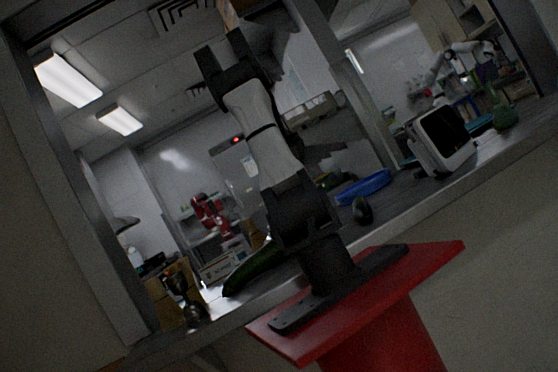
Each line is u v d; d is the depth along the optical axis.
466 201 0.999
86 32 2.945
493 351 0.998
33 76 0.986
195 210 6.033
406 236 0.981
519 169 1.017
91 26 2.908
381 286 0.505
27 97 0.888
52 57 2.838
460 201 0.998
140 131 6.235
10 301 0.884
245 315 0.742
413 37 7.520
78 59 3.249
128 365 0.721
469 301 0.994
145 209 6.380
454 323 0.989
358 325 0.451
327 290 0.544
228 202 7.105
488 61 4.685
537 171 1.023
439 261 0.491
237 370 0.934
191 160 7.061
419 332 0.535
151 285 0.848
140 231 6.363
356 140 2.547
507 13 1.127
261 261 0.906
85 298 0.903
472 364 0.992
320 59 2.567
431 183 0.887
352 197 1.243
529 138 0.808
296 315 0.534
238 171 6.377
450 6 4.491
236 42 0.724
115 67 3.781
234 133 7.145
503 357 1.001
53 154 0.892
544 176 1.025
